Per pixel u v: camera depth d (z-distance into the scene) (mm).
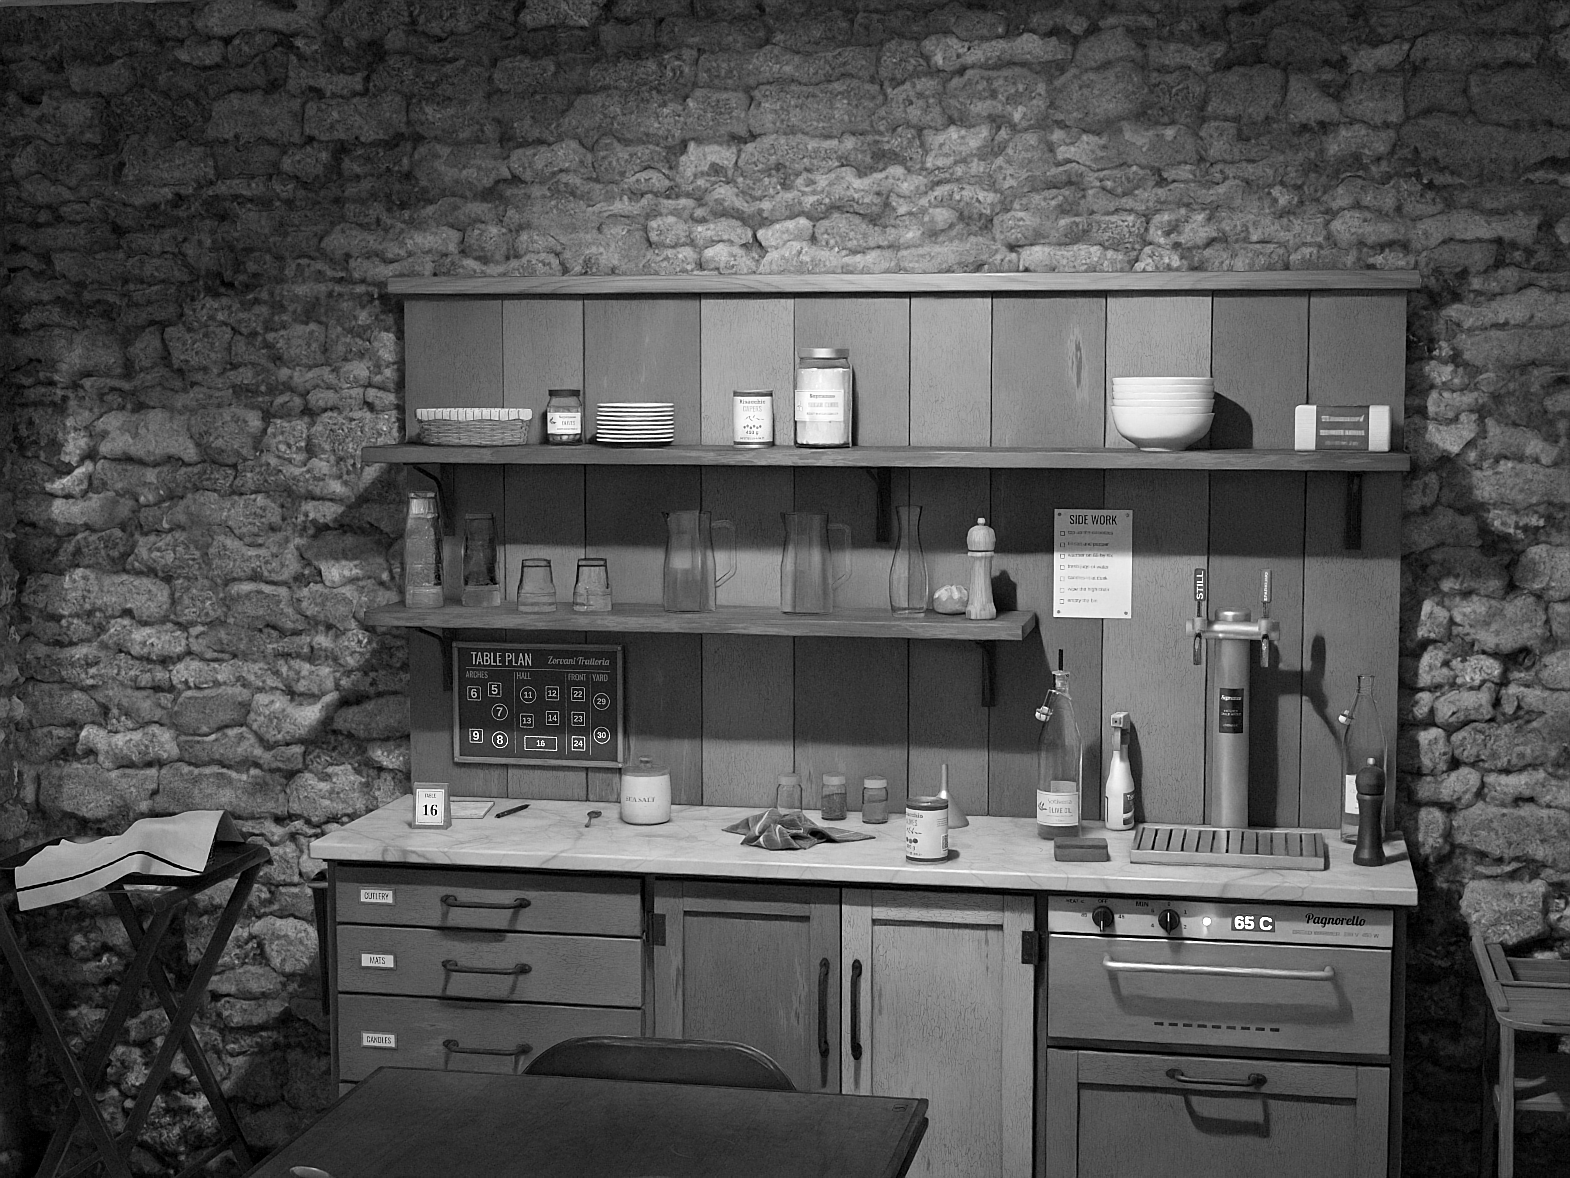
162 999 5158
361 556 5077
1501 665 4645
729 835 4616
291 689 5148
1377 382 4578
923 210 4799
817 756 4857
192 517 5147
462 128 4934
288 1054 5230
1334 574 4626
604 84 4896
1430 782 4691
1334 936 4209
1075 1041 4342
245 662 5171
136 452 5157
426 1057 4570
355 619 5111
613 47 4884
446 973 4547
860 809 4850
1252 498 4643
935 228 4786
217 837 5018
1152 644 4705
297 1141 3100
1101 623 4723
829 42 4784
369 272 5018
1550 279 4556
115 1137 5331
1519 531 4620
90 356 5165
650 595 4898
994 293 4706
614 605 4856
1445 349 4618
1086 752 4751
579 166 4911
